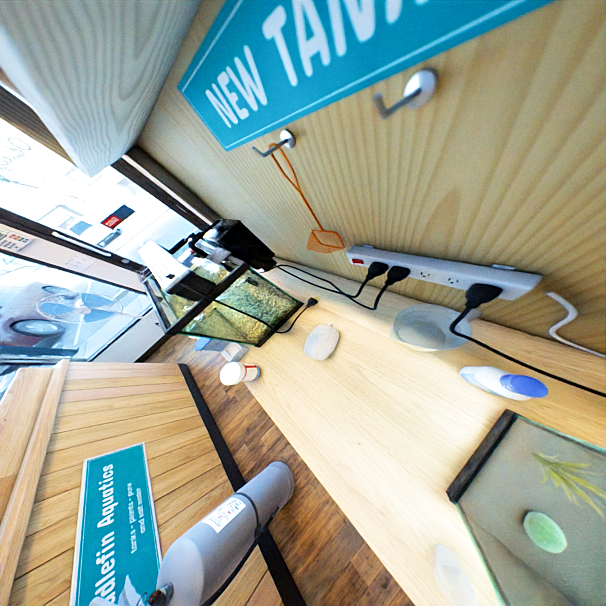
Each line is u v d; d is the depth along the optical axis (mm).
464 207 190
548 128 116
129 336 1972
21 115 369
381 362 419
